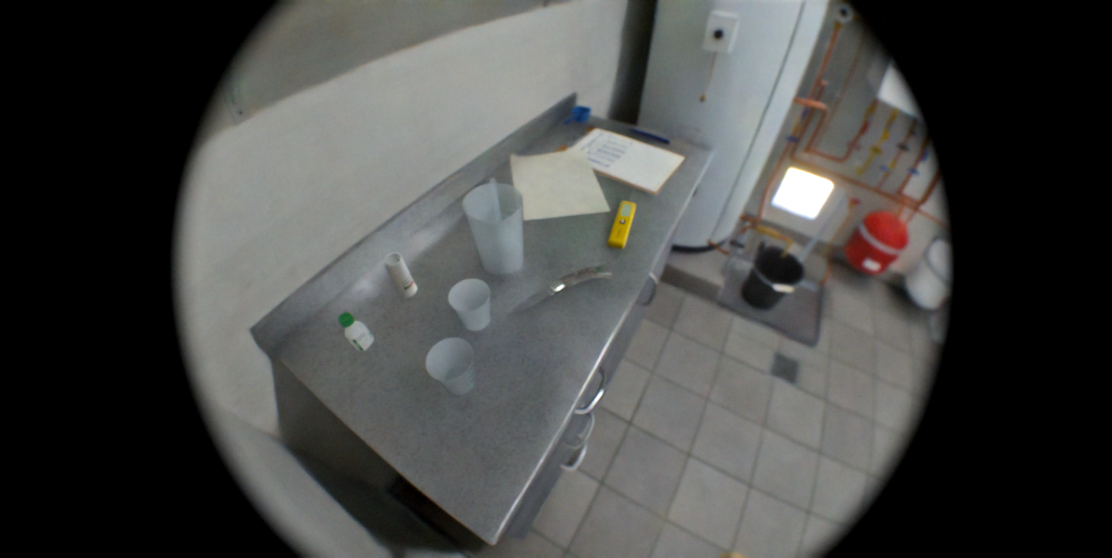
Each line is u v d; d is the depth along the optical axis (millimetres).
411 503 1099
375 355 538
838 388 1395
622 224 739
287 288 536
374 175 610
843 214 1764
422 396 496
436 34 594
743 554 997
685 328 1610
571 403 496
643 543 1037
